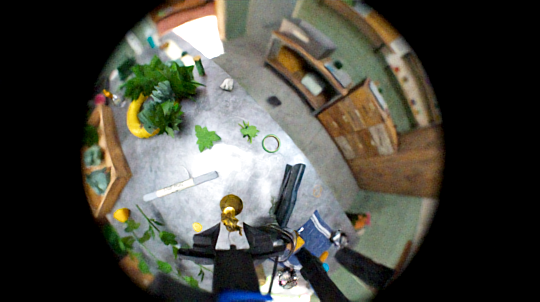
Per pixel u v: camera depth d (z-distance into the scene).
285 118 1.386
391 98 0.667
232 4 0.697
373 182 1.194
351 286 0.459
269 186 0.327
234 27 1.160
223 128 0.317
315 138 1.460
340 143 1.398
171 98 0.230
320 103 1.317
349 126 1.091
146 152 0.245
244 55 1.396
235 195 0.298
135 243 0.171
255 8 0.920
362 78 0.834
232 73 1.304
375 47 0.452
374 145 0.914
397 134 0.707
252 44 1.477
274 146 0.346
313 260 0.231
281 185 0.336
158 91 0.196
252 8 0.897
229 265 0.078
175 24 1.149
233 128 0.324
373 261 0.186
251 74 1.368
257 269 0.243
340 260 0.304
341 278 0.630
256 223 0.303
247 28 1.311
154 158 0.252
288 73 1.266
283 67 1.266
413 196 0.577
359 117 0.900
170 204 0.249
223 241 0.271
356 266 0.218
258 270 0.238
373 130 0.831
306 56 0.838
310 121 1.478
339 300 0.071
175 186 0.242
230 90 0.332
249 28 1.332
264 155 0.335
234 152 0.316
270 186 0.328
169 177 0.260
